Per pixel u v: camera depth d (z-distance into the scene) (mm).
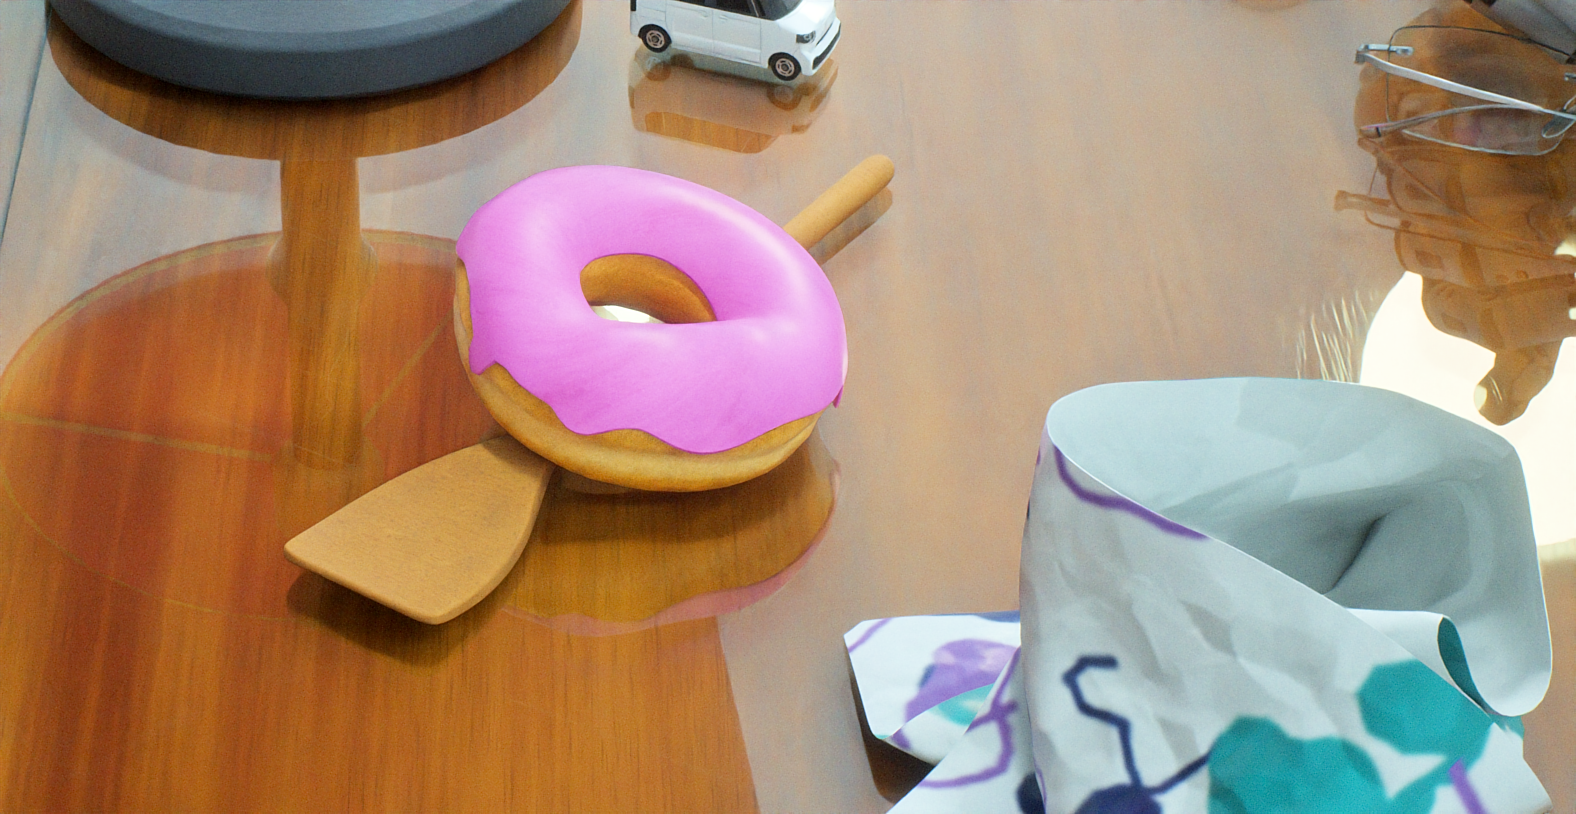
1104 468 839
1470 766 769
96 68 1160
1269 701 791
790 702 904
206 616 935
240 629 930
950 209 1086
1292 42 1163
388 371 1022
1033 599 828
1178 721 805
